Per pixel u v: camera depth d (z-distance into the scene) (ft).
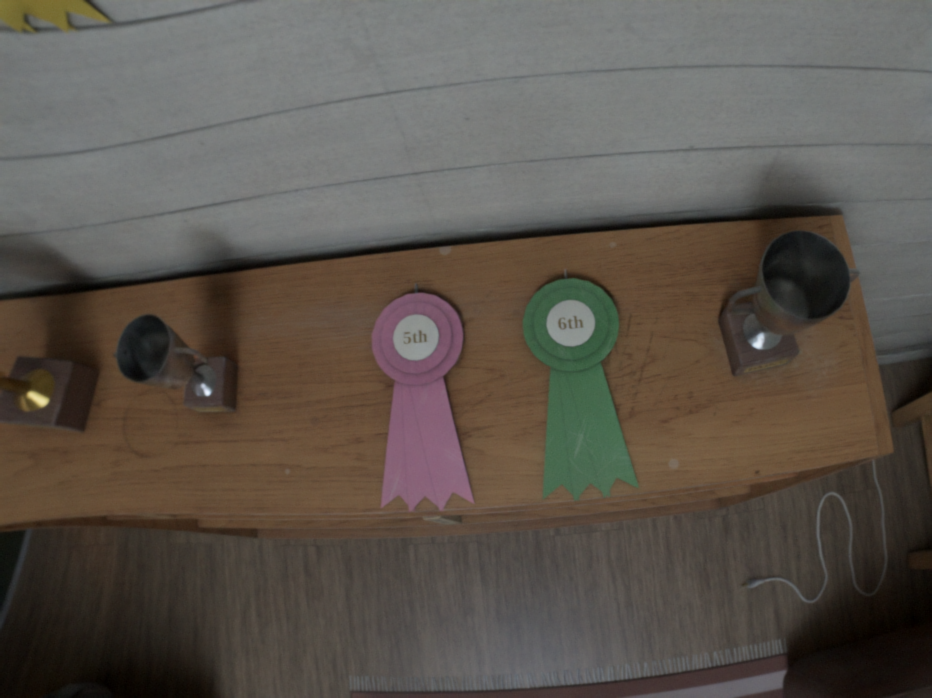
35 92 1.504
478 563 5.278
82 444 2.291
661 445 2.386
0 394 2.349
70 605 4.945
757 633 5.116
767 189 2.612
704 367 2.483
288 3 1.403
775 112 2.113
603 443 2.370
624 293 2.571
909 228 3.091
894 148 2.366
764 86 1.975
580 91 1.931
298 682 4.833
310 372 2.436
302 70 1.647
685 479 2.347
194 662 4.831
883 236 3.157
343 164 2.118
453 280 2.572
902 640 4.265
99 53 1.411
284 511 2.256
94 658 4.813
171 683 4.765
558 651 5.047
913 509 5.470
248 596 5.060
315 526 4.116
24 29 1.338
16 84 1.474
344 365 2.450
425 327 2.450
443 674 4.940
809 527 5.424
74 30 1.332
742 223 2.682
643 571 5.292
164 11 1.334
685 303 2.564
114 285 2.664
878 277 3.725
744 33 1.732
